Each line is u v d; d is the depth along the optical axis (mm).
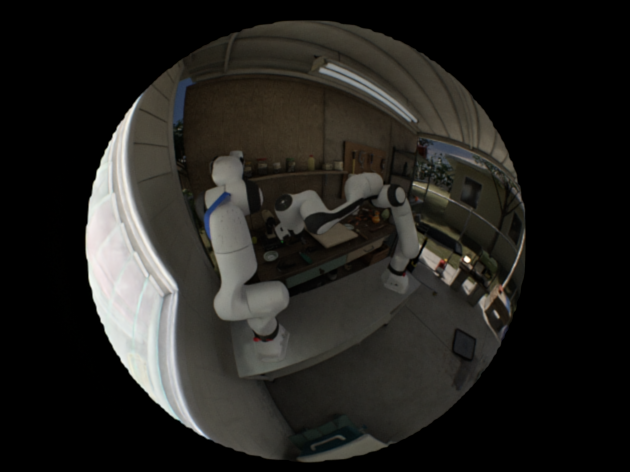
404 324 1174
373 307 705
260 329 426
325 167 1135
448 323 982
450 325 946
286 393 704
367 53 242
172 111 281
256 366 442
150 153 237
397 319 1246
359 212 1536
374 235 1115
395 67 290
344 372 862
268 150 917
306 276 918
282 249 961
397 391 573
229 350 604
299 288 1272
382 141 1355
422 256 2145
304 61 459
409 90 528
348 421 299
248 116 695
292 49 294
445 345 767
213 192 324
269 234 969
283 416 501
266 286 396
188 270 544
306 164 1127
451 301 1229
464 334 727
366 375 802
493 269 680
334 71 389
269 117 767
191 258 621
